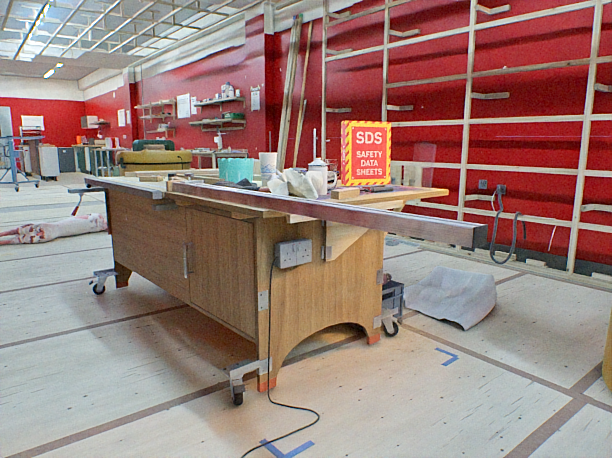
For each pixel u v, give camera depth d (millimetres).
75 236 4413
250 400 1599
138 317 2357
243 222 1564
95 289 2684
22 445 1332
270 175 2054
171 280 2111
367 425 1459
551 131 3244
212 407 1553
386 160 2230
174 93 8677
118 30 6707
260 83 5957
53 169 10967
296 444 1363
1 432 1390
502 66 3476
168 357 1917
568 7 2865
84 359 1887
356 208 1097
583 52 3008
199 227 1822
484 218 3761
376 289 2002
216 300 1792
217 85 7236
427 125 4106
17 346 1996
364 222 1064
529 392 1653
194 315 2395
